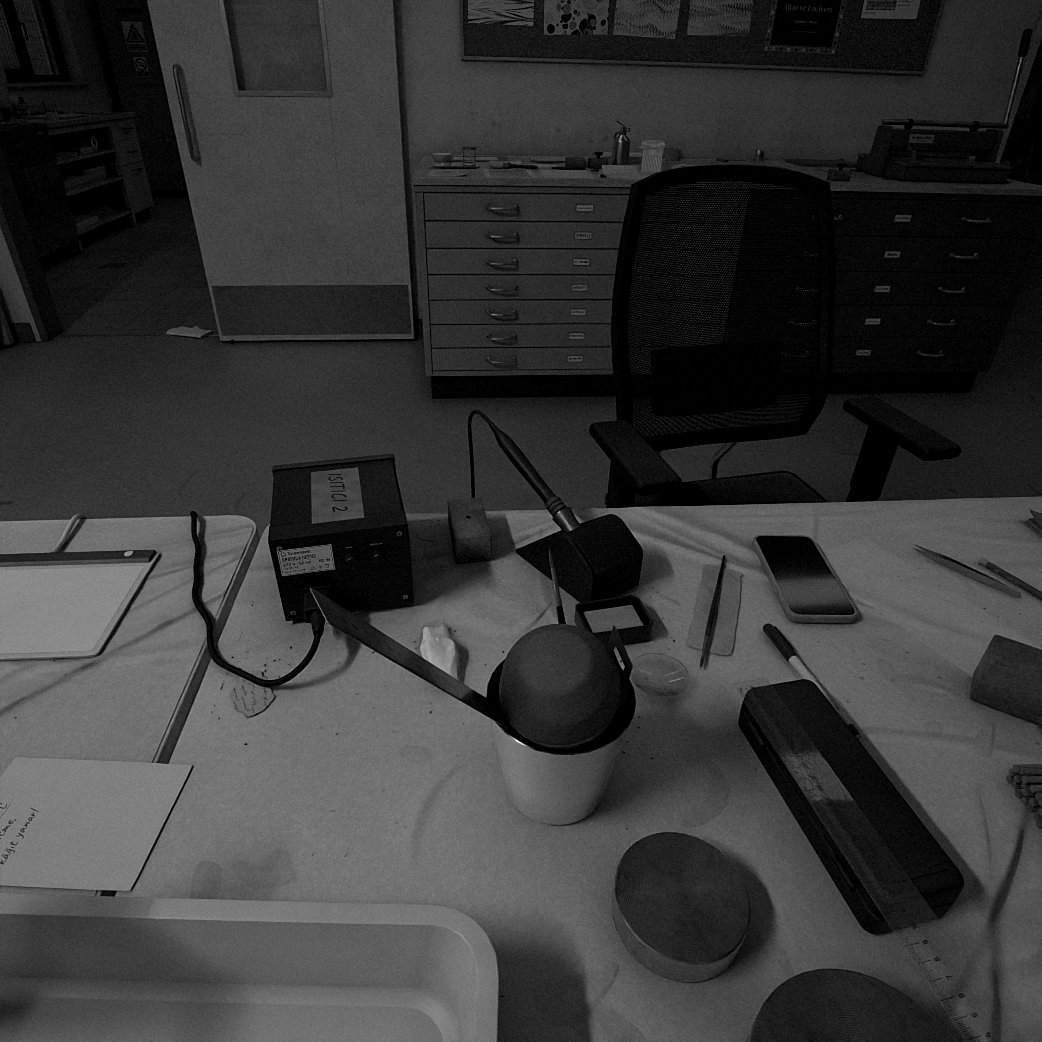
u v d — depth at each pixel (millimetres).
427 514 878
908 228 2790
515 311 2841
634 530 855
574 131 3298
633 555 724
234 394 3072
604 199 2639
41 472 2452
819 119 3352
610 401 3089
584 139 3320
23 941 398
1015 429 2936
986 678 611
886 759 573
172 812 519
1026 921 460
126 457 2559
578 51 3110
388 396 3085
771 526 871
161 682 629
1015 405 3160
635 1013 413
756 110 3310
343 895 470
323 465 759
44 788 531
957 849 506
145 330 3799
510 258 2731
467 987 385
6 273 3429
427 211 2611
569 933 452
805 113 3333
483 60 3110
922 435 1282
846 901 467
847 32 3150
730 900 443
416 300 3677
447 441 2721
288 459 2570
